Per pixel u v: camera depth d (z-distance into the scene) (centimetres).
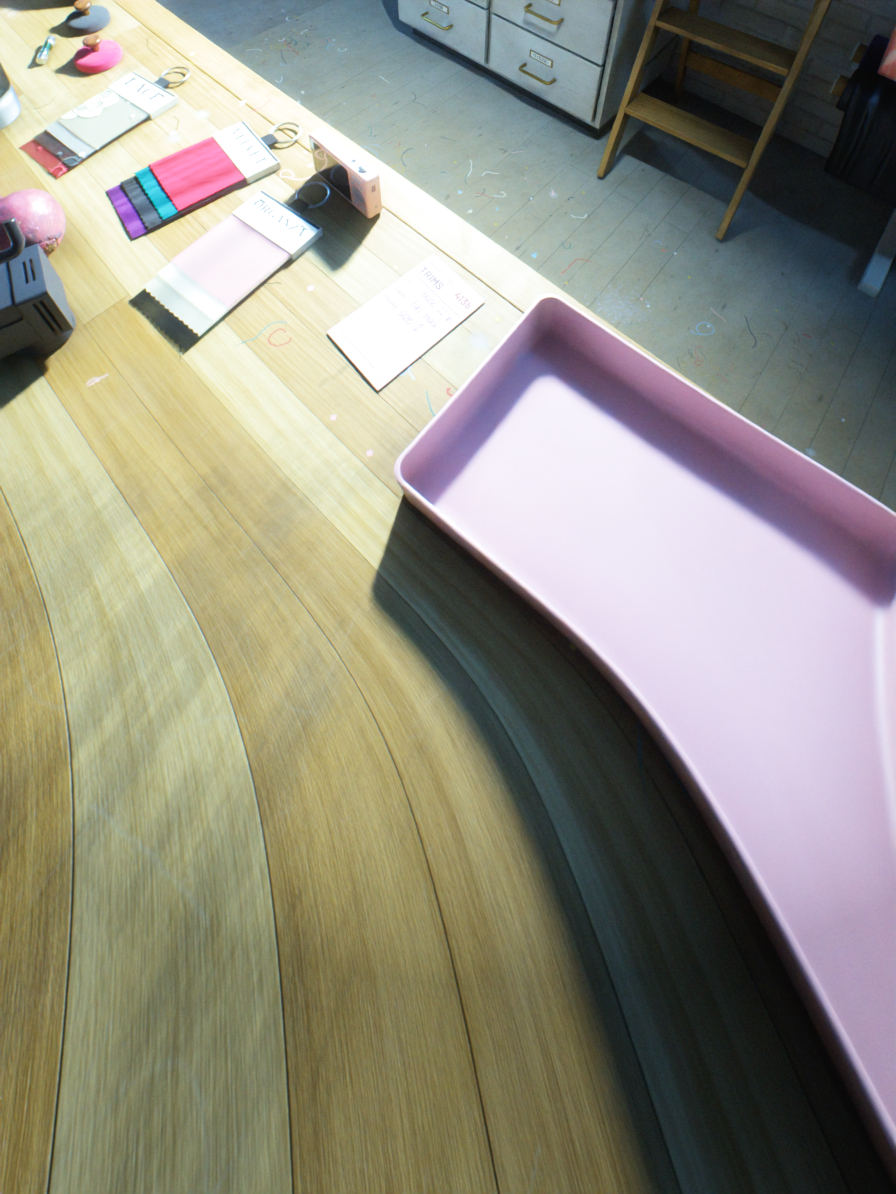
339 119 215.8
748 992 36.4
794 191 202.3
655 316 165.6
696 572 45.0
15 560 44.4
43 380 53.0
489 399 54.5
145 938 36.4
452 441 51.6
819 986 33.9
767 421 145.6
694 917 36.8
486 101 227.3
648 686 40.2
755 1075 35.8
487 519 47.3
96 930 36.8
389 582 43.8
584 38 190.4
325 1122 34.6
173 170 71.4
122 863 37.4
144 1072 35.3
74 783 38.8
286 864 36.7
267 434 51.4
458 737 38.6
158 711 39.6
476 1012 35.3
